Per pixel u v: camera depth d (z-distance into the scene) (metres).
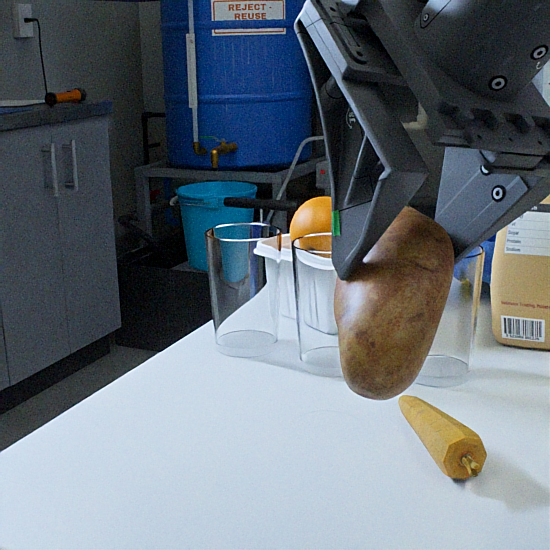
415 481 0.534
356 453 0.574
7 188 2.223
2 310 2.251
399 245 0.386
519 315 0.741
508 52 0.333
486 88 0.347
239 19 2.731
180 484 0.538
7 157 2.210
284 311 0.856
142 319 2.823
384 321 0.368
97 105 2.513
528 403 0.643
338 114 0.380
